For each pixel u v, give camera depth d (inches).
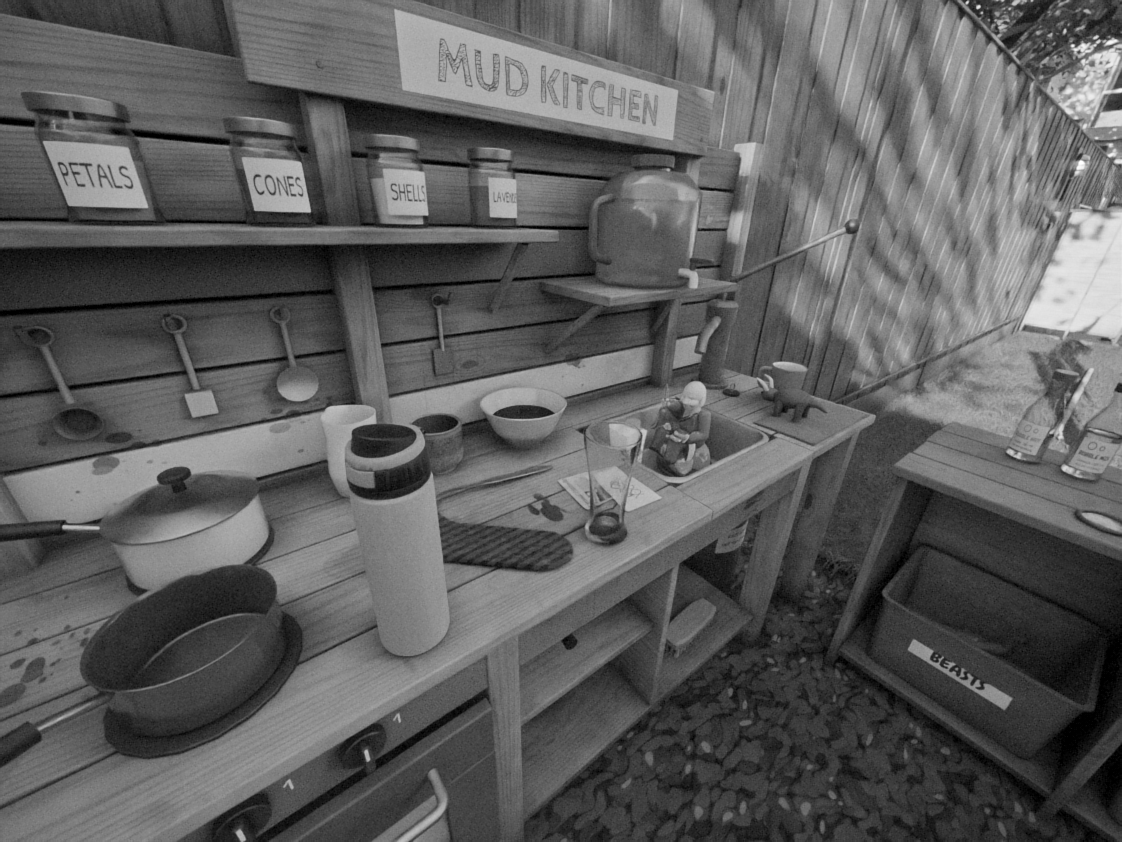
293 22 20.37
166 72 19.89
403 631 17.39
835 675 44.54
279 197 20.44
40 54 17.72
